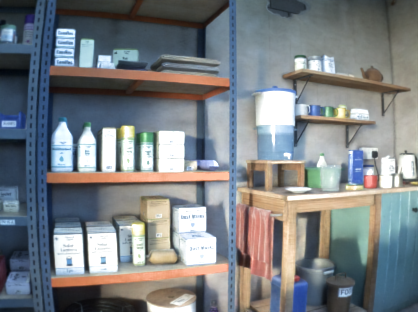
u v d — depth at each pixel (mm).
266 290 2311
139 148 1650
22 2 1665
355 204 1933
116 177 1504
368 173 2520
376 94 2717
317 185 2123
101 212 1912
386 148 2758
